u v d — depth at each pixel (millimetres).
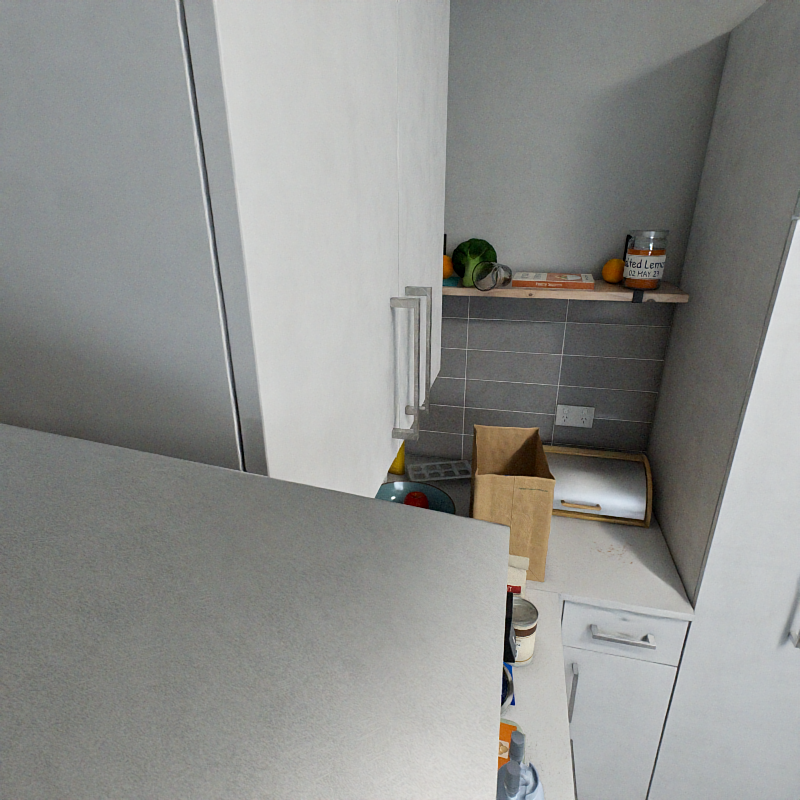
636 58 1340
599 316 1577
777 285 933
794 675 1197
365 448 572
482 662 213
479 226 1573
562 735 920
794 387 980
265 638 176
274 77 311
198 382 330
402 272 680
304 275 375
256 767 145
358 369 523
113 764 131
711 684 1258
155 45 262
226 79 264
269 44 302
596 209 1483
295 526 225
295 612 190
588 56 1362
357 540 236
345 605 204
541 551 1252
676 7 1287
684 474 1326
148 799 128
